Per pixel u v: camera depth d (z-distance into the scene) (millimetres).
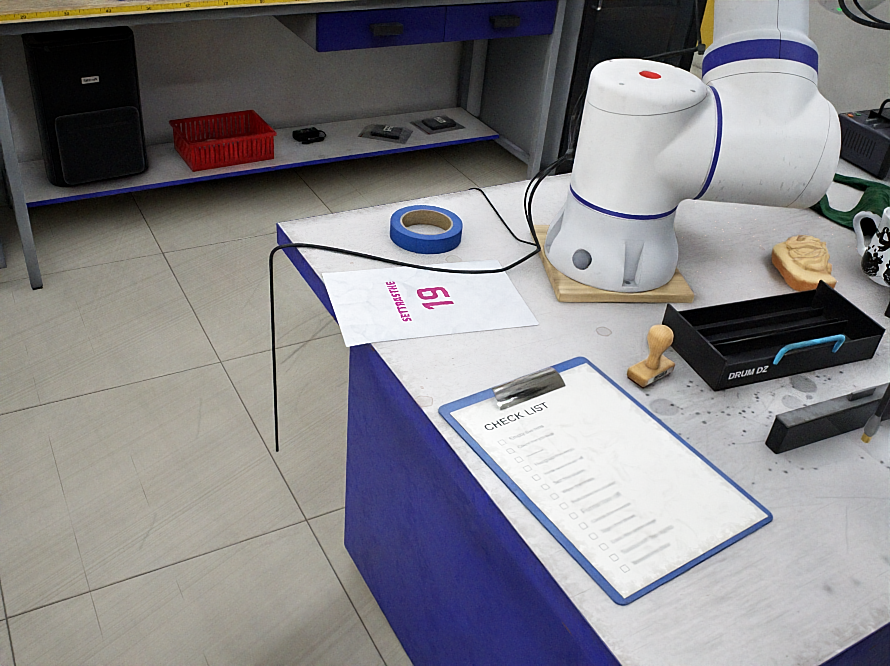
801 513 909
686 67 3229
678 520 880
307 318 2440
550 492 897
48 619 1570
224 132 2984
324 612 1642
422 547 1334
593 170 1162
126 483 1867
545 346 1120
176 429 2021
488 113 3527
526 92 3261
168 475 1898
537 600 1038
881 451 1004
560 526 860
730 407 1049
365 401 1413
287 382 2200
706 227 1446
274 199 3017
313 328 2403
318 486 1912
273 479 1918
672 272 1248
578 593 799
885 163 1669
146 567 1689
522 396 1016
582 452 953
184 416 2061
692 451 971
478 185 3253
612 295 1214
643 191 1147
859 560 860
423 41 2622
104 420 2024
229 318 2407
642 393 1057
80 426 1999
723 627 780
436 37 2637
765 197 1166
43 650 1517
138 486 1863
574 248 1218
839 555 864
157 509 1814
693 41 3173
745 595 812
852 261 1394
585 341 1138
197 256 2663
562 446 958
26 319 2319
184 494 1856
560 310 1194
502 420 985
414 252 1289
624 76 1120
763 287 1297
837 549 870
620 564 826
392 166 3326
